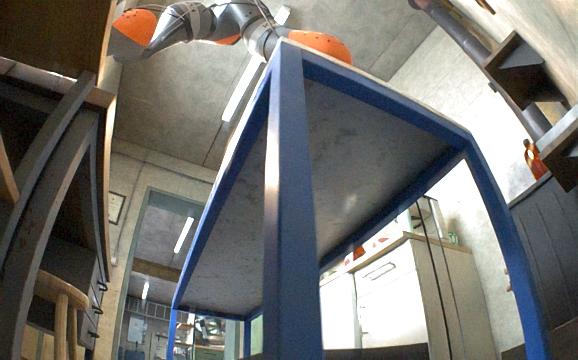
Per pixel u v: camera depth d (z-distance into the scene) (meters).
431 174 0.605
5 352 0.209
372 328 1.217
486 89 1.624
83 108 0.508
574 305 0.538
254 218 0.752
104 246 0.979
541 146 0.561
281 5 2.108
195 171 3.404
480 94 1.665
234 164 0.556
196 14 0.810
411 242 1.216
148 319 7.573
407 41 2.338
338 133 0.545
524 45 0.644
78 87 0.435
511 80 0.771
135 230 2.625
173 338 1.253
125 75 2.476
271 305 0.188
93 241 0.860
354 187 0.667
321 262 0.941
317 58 0.418
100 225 0.860
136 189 2.875
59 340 0.482
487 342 1.088
